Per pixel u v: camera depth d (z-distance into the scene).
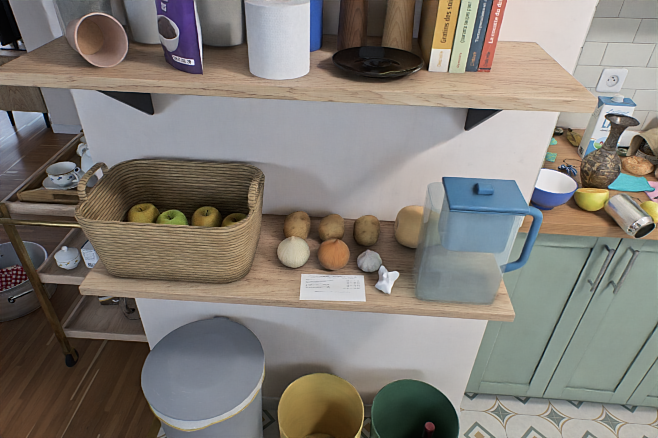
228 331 1.382
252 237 0.996
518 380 1.681
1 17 3.237
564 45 0.942
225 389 1.226
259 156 1.134
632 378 1.620
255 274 1.041
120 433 1.673
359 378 1.625
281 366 1.613
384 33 0.827
